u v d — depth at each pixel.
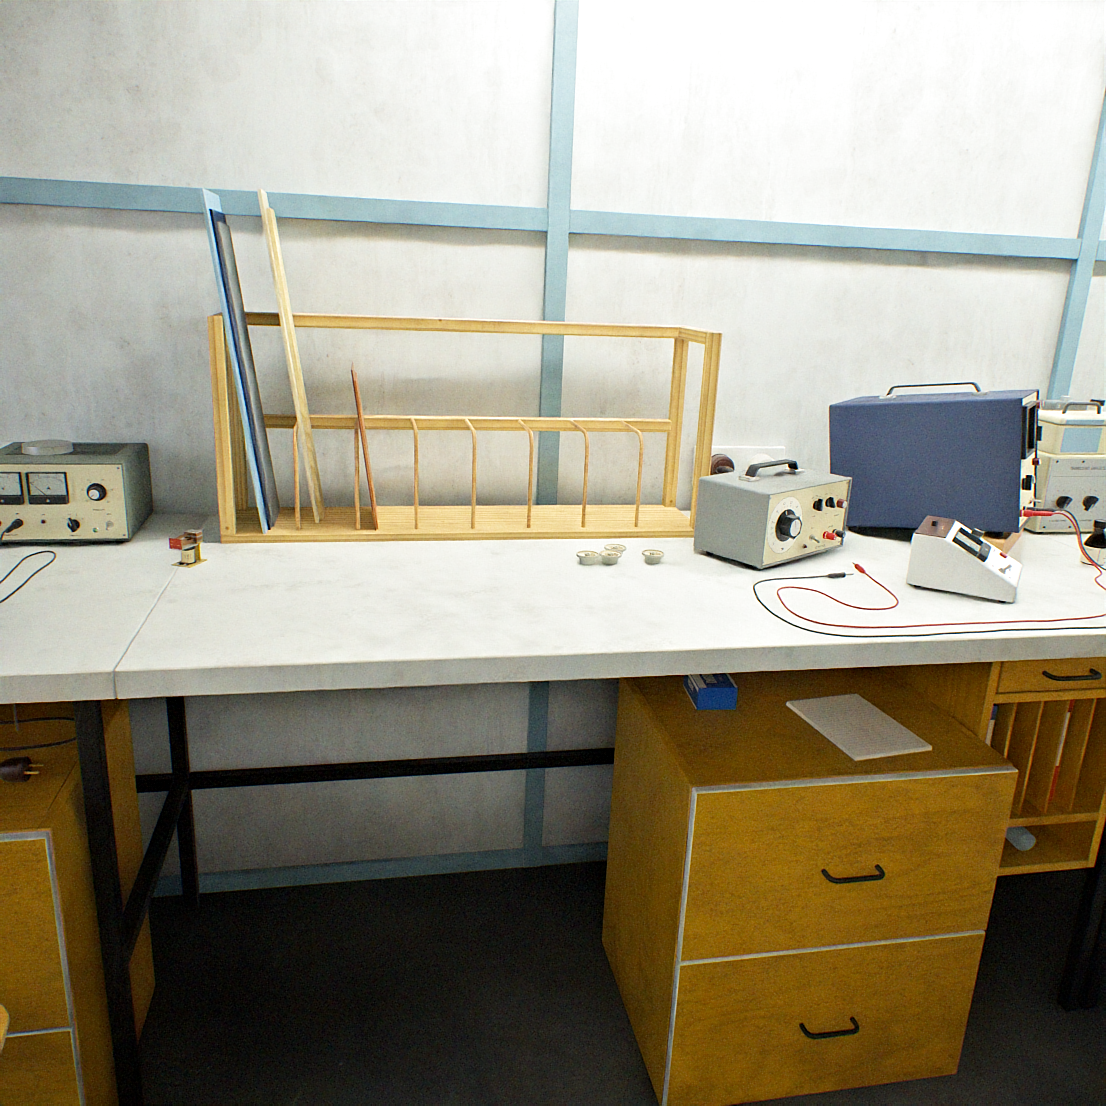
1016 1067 1.750
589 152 1.846
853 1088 1.689
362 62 1.724
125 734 1.660
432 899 2.147
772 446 2.095
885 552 1.805
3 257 1.705
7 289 1.721
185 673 1.165
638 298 1.948
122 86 1.663
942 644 1.369
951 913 1.606
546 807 2.262
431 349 1.897
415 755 2.155
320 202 1.762
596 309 1.938
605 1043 1.765
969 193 2.018
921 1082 1.708
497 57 1.765
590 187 1.865
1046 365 2.174
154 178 1.714
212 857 2.131
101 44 1.639
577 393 1.981
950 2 1.894
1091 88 2.002
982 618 1.461
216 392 1.601
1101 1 1.952
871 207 1.986
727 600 1.493
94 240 1.725
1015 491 1.741
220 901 2.109
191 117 1.697
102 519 1.621
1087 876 1.827
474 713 2.152
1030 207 2.054
